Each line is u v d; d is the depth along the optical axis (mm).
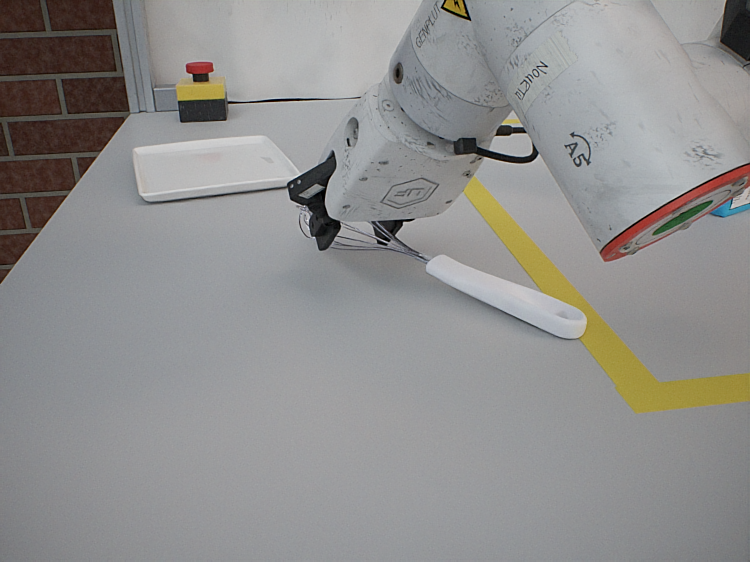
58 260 607
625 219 308
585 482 351
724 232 641
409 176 476
